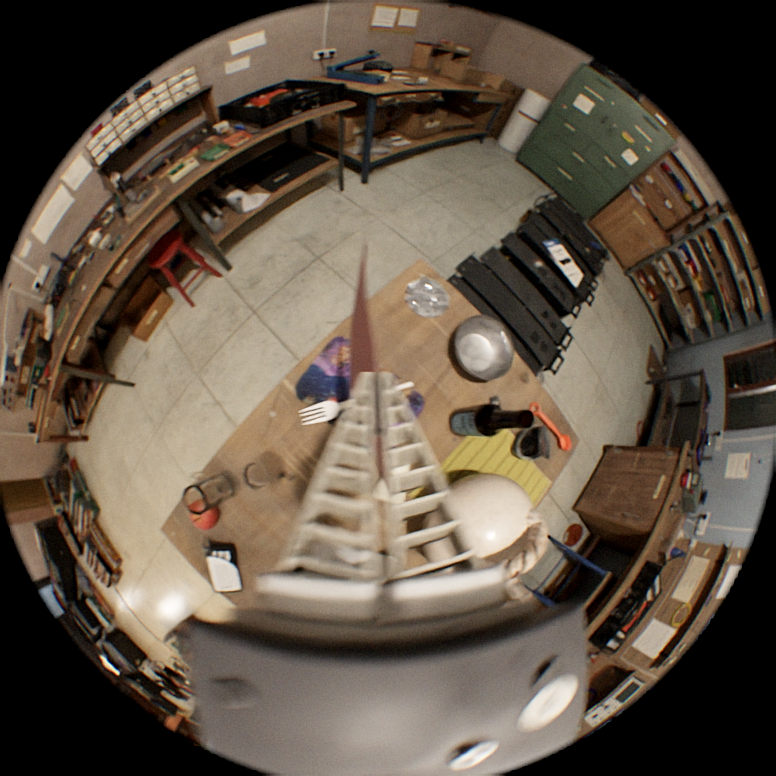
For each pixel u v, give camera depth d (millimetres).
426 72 785
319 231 1409
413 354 519
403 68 769
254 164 1109
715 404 759
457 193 1568
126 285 1088
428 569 52
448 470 503
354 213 1448
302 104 579
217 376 1263
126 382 1078
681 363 1457
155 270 1257
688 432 1054
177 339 1248
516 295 966
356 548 65
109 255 490
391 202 1488
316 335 1345
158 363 1217
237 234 1351
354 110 1076
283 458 473
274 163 1122
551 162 1442
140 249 627
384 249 1439
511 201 1636
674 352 1640
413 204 1505
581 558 1000
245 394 1274
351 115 1061
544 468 529
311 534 64
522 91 891
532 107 967
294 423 482
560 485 1422
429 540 67
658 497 737
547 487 525
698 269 783
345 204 1450
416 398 509
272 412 479
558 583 1278
